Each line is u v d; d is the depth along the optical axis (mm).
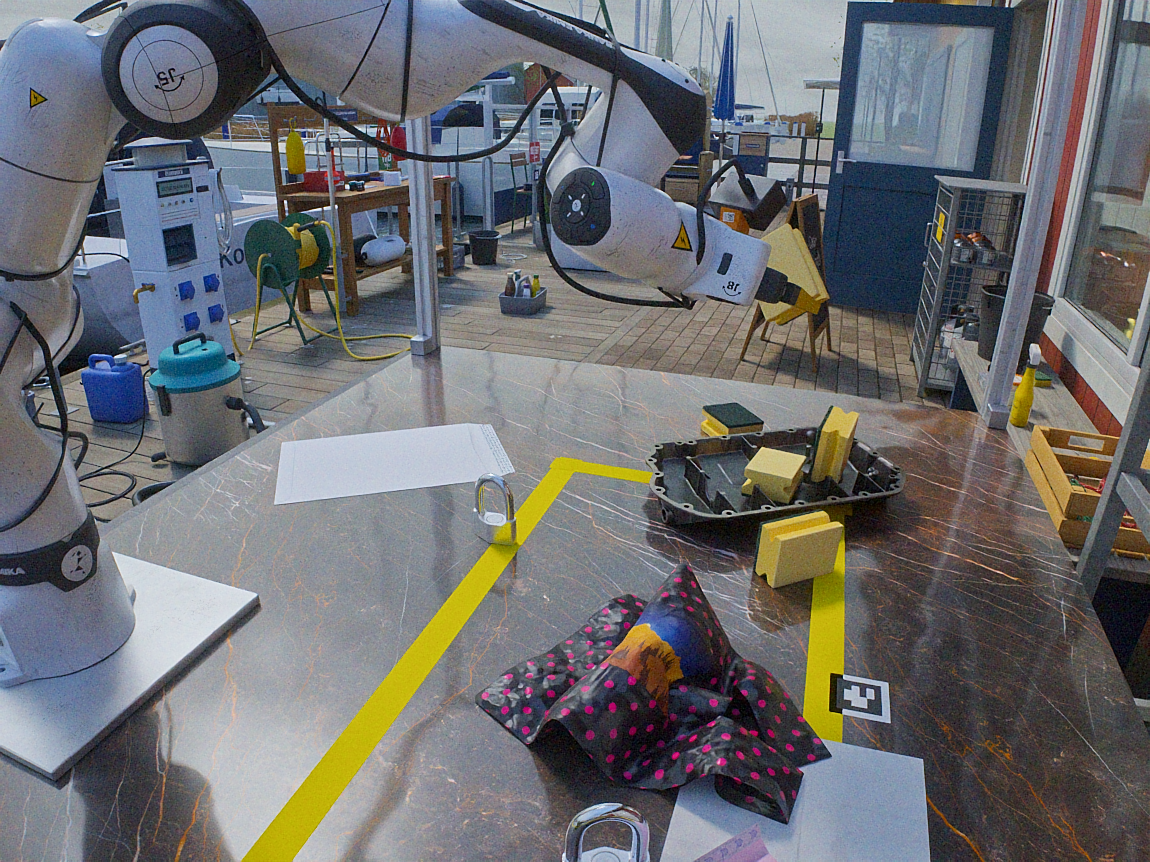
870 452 1156
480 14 583
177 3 477
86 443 809
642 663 662
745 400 1478
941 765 642
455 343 4350
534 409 1421
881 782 627
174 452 2770
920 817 590
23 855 531
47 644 698
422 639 806
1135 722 675
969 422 1392
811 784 628
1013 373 1353
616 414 1403
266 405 3439
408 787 624
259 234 4119
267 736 670
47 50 498
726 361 4112
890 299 5175
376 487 1124
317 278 4880
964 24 4328
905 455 1252
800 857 561
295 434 1302
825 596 883
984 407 1405
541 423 1359
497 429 1332
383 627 824
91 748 638
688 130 671
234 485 1124
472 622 835
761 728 668
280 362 4018
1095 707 698
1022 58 4294
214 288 3706
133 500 2526
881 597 881
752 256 692
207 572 911
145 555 940
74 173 554
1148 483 962
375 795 615
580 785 630
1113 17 2456
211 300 3743
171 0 478
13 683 689
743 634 820
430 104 616
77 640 715
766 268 760
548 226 7032
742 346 4375
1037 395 2459
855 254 5182
